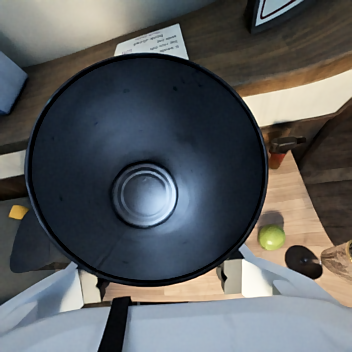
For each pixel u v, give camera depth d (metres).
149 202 0.264
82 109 0.097
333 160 1.332
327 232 1.147
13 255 0.347
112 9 0.293
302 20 0.209
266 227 0.463
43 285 0.069
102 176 0.195
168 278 0.068
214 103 0.102
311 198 1.256
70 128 0.097
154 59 0.088
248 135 0.092
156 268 0.081
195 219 0.147
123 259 0.089
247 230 0.075
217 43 0.235
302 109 0.508
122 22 0.307
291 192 0.525
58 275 0.074
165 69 0.094
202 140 0.139
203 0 0.289
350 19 0.189
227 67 0.208
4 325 0.058
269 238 0.440
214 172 0.138
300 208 0.500
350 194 1.221
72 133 0.102
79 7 0.293
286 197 0.523
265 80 0.188
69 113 0.090
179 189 0.264
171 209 0.266
